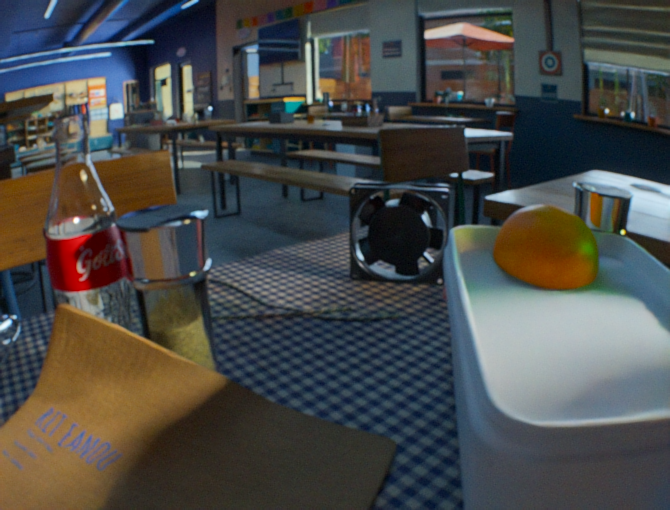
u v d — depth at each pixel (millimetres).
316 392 281
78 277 233
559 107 4186
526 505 133
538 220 257
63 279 233
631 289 241
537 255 246
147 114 8692
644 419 111
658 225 654
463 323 189
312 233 3318
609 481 123
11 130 10039
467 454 181
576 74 3920
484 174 2987
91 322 239
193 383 246
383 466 212
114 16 8481
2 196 627
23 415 224
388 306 397
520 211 276
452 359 312
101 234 239
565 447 117
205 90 9615
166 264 229
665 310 210
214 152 8983
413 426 247
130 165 786
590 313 216
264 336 351
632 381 155
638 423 112
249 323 371
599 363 171
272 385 289
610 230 301
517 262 255
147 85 12519
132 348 243
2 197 628
